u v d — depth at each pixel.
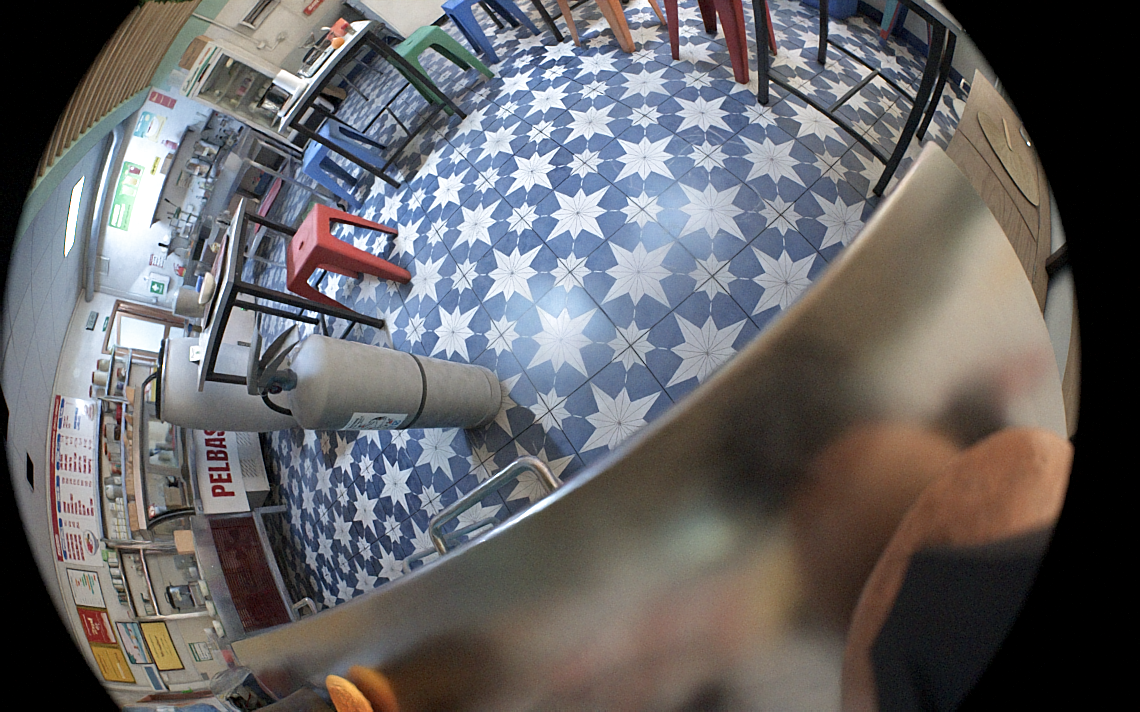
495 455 1.062
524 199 1.138
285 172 1.495
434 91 1.181
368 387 0.639
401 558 1.219
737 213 0.799
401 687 0.064
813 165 0.682
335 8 1.700
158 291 2.612
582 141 1.059
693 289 0.845
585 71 1.100
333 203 1.683
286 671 0.116
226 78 1.506
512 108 1.249
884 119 0.509
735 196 0.803
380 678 0.069
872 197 0.583
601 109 1.040
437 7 1.705
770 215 0.752
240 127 1.975
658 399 0.858
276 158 2.878
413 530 1.198
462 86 1.470
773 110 0.738
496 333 1.116
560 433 0.972
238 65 1.389
